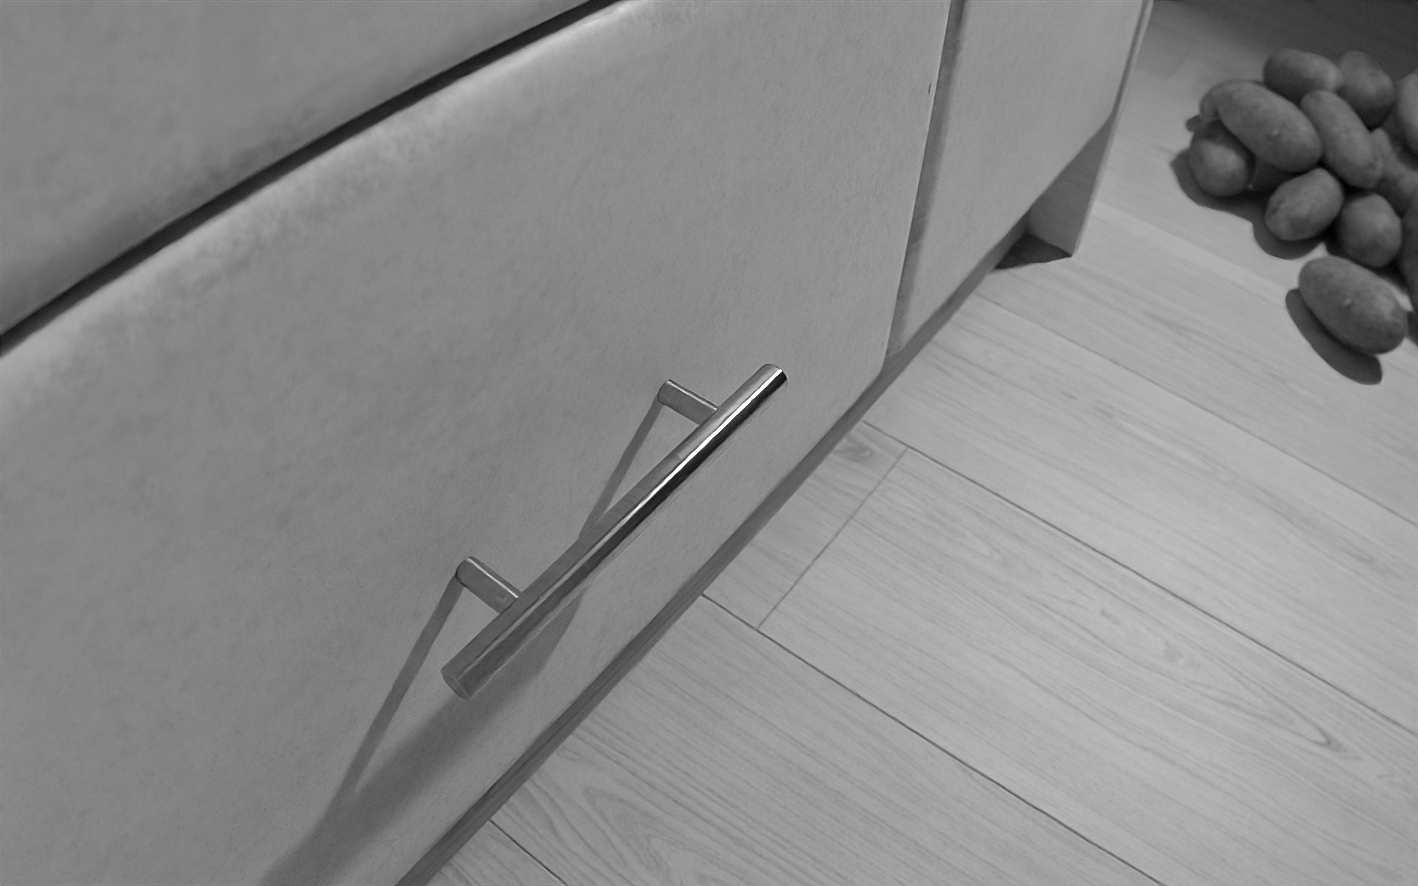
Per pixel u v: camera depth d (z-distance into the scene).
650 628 0.583
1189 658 0.595
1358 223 0.867
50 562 0.167
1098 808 0.529
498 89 0.212
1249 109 0.903
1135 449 0.719
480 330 0.246
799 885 0.503
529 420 0.284
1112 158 1.009
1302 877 0.491
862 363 0.509
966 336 0.802
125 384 0.166
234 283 0.177
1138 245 0.900
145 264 0.164
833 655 0.601
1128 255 0.888
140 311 0.163
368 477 0.236
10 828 0.182
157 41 0.140
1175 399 0.757
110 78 0.136
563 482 0.316
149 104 0.144
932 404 0.748
